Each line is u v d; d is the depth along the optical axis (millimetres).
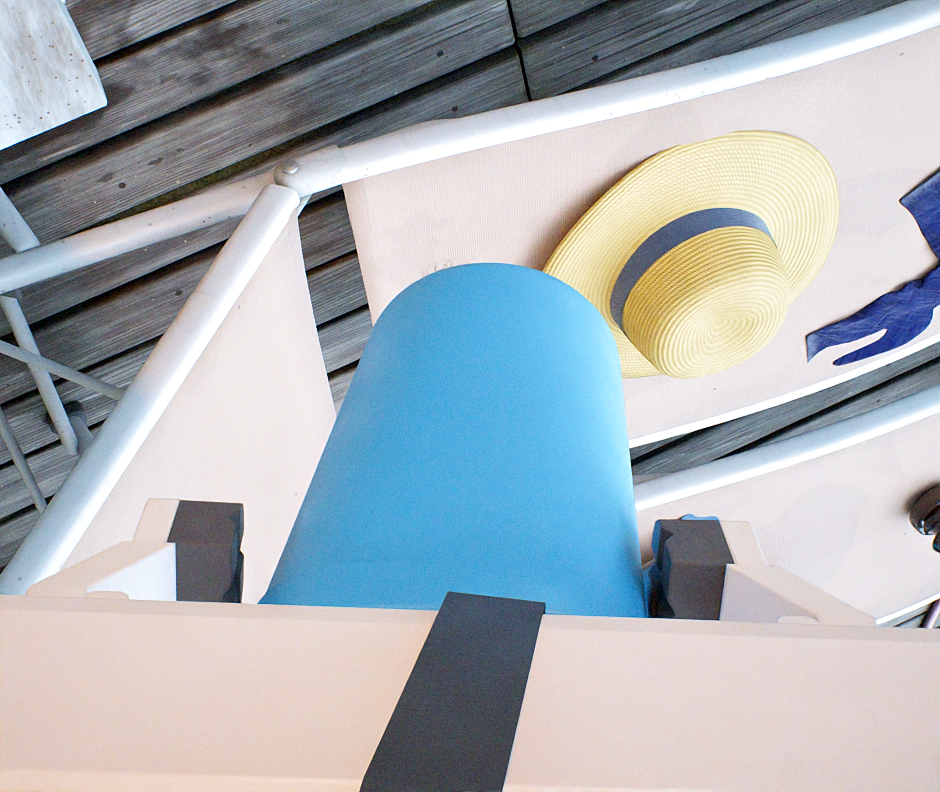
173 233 1509
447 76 1865
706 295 1612
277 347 1544
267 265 1464
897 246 1841
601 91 1529
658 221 1649
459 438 255
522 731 176
